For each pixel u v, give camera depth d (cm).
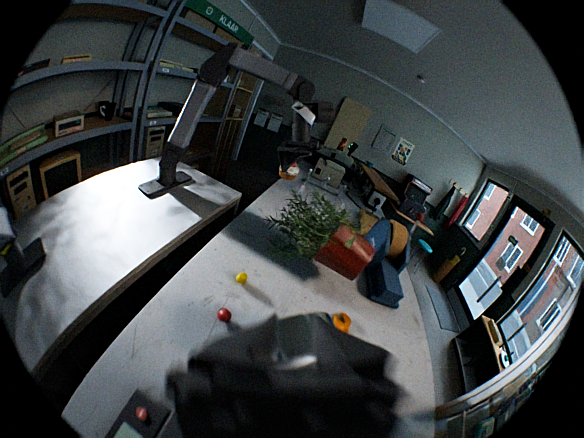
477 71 63.7
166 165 47.5
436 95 164.8
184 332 22.9
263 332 8.6
